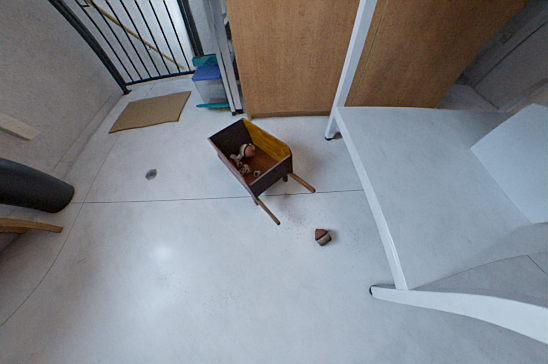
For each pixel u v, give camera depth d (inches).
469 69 59.33
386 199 19.64
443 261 15.45
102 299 20.39
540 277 20.84
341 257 24.57
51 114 30.80
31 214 26.93
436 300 10.84
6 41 26.33
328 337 19.07
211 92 41.50
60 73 32.30
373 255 24.52
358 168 23.67
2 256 23.34
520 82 41.75
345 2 20.33
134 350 17.34
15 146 25.89
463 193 19.76
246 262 24.41
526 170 17.16
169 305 20.90
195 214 28.43
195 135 38.82
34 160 27.99
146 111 45.02
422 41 24.32
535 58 39.34
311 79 31.60
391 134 25.64
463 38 23.22
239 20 22.12
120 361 16.61
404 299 14.65
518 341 17.19
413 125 26.98
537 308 5.93
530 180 16.90
